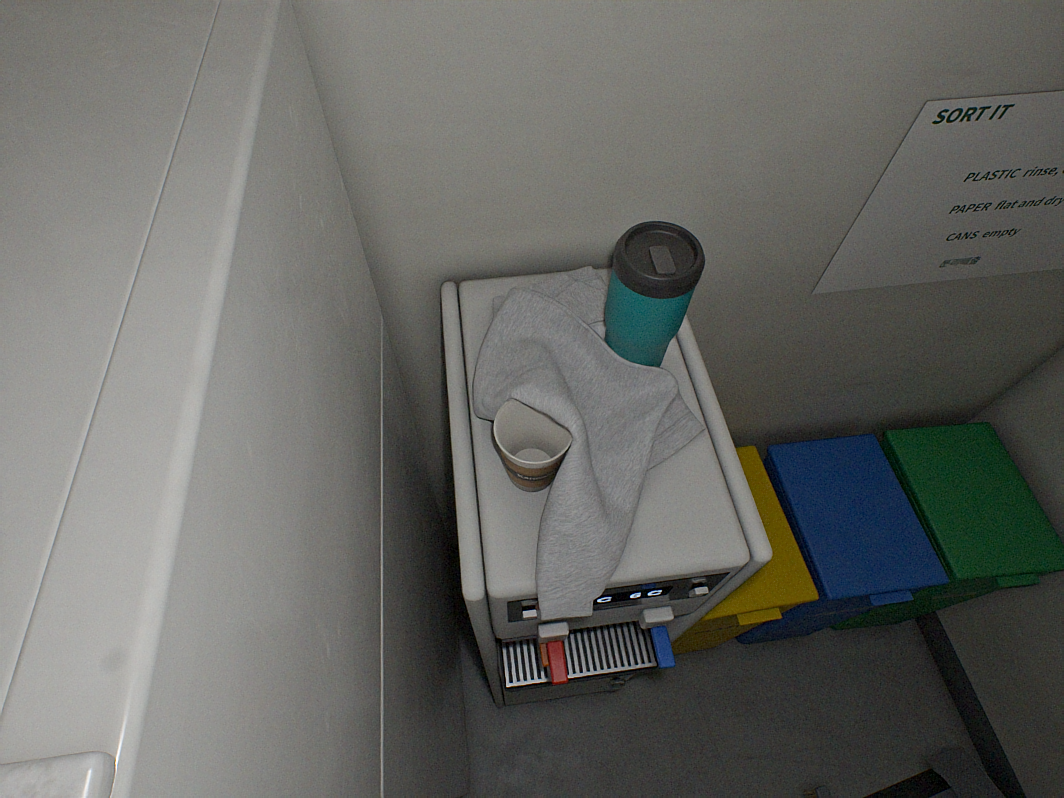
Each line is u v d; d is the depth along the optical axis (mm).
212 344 246
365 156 590
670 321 554
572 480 509
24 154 306
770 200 710
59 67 350
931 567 1098
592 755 1407
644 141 618
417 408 995
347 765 378
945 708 1473
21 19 380
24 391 227
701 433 625
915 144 666
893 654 1540
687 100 586
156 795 175
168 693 187
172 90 339
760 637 1449
